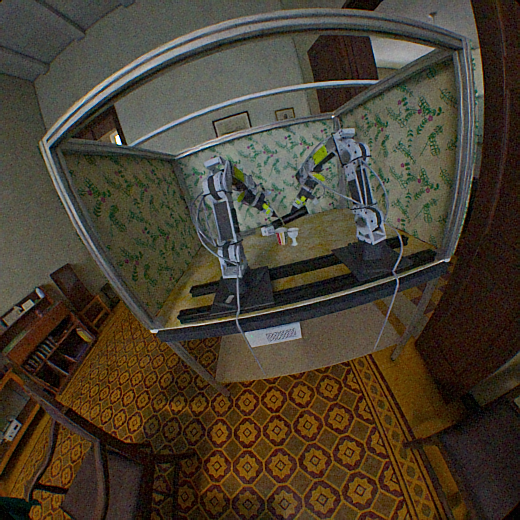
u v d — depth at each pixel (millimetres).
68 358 1286
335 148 474
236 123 1723
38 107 1113
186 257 1030
